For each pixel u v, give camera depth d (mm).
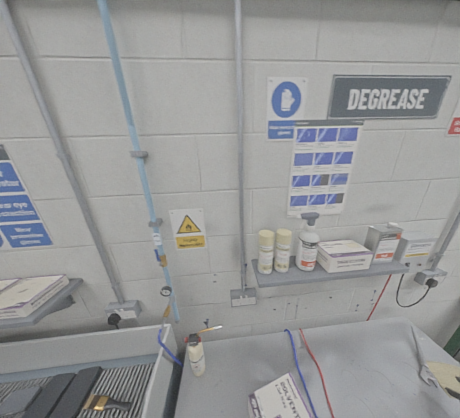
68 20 423
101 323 812
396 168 670
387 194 711
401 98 572
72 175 538
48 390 672
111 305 750
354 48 508
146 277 739
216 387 682
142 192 601
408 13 490
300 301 903
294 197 667
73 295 734
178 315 798
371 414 596
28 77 436
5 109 475
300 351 797
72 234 631
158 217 642
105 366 767
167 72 482
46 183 557
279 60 499
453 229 797
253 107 538
